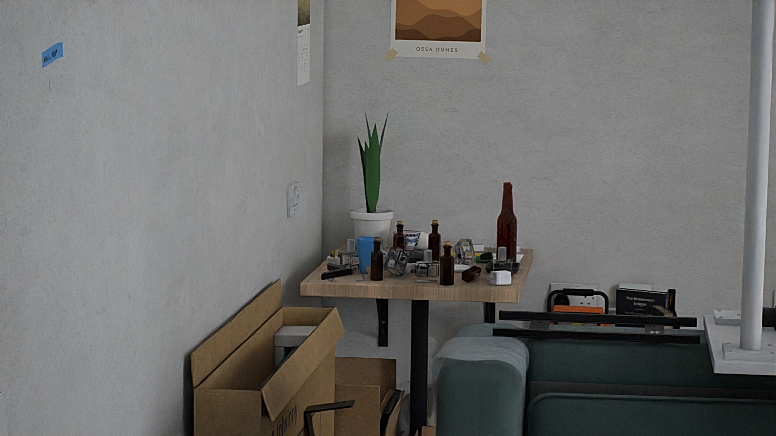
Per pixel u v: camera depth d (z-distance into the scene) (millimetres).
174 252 3933
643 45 5676
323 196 5864
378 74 5792
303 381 4401
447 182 5807
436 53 5760
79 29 3199
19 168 2902
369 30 5779
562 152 5749
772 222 5693
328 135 5837
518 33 5720
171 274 3913
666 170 5715
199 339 4193
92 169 3304
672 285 5757
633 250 5759
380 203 5843
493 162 5781
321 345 4711
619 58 5690
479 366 3539
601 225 5762
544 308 5818
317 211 5775
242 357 4528
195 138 4095
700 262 5737
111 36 3400
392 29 5768
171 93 3866
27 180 2943
